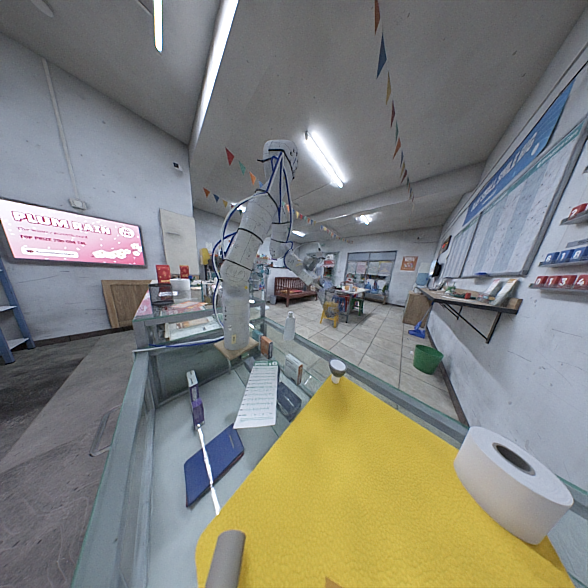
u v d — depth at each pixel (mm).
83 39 1067
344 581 126
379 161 1984
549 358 546
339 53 1040
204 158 1843
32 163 1236
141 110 1552
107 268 1656
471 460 186
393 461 212
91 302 1617
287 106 1406
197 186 2528
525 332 674
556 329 547
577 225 556
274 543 142
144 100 1451
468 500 179
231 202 3637
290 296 3716
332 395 320
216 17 926
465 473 191
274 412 272
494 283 960
